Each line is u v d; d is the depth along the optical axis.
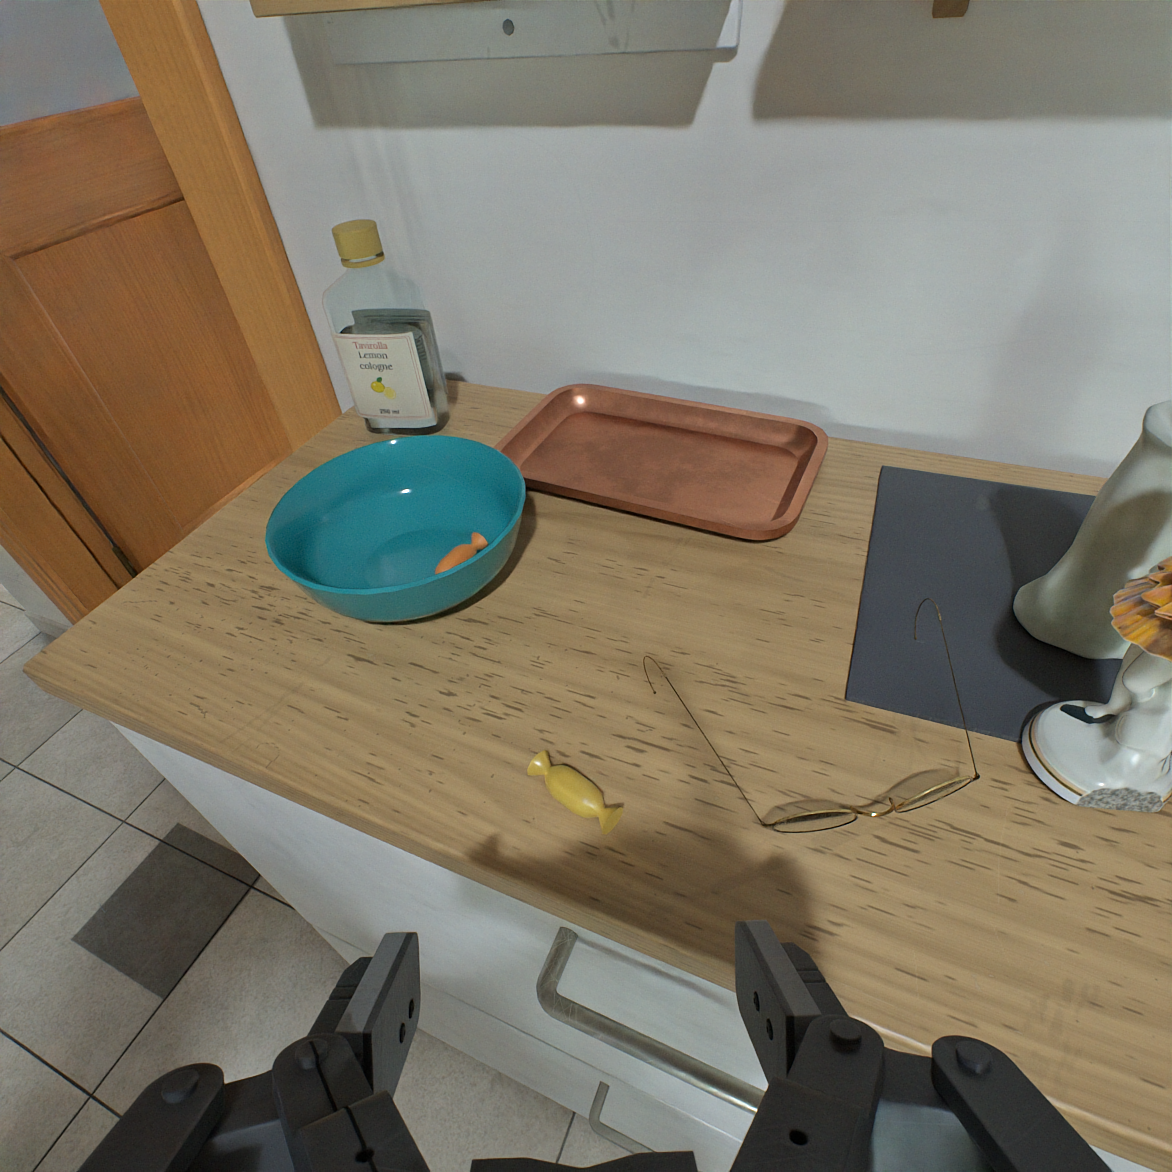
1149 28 0.307
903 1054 0.114
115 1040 1.030
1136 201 0.348
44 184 1.185
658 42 0.379
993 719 0.300
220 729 0.332
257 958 1.102
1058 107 0.337
